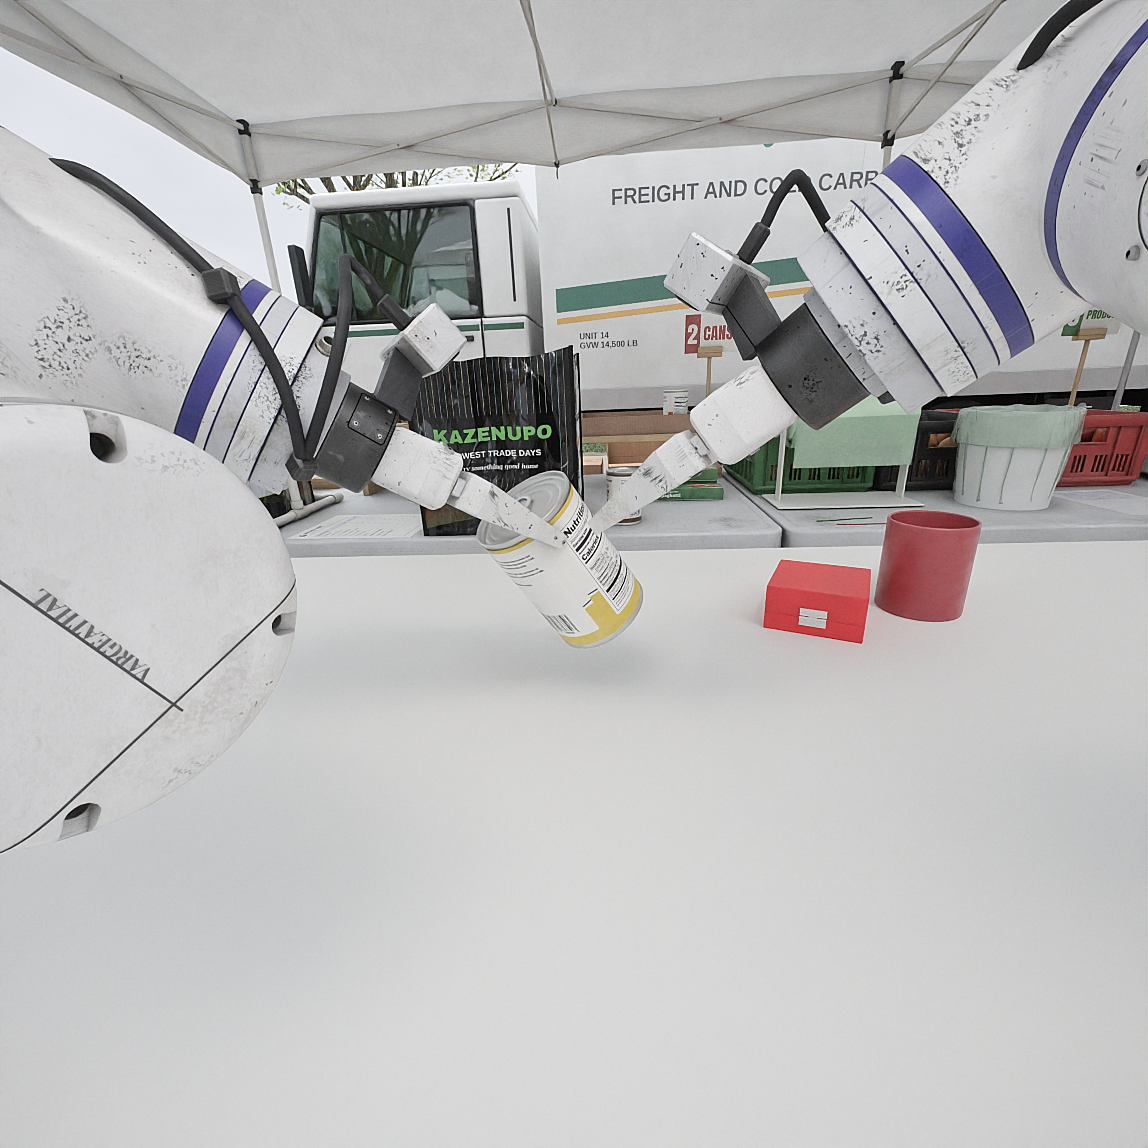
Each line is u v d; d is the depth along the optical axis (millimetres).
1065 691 419
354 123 2565
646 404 3978
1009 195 187
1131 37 149
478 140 2551
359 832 314
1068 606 563
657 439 1480
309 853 301
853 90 2392
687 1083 196
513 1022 217
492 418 1045
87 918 269
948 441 1345
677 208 3550
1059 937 240
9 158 205
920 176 204
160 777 131
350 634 570
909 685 435
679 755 366
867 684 439
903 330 215
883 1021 212
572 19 2125
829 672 459
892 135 2378
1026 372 3732
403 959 243
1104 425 1270
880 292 214
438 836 309
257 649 146
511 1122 188
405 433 290
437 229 4470
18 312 201
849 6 2095
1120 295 154
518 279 3955
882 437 1332
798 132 2438
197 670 134
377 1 2076
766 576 682
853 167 3409
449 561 795
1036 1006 215
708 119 2442
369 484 1602
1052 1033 206
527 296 4039
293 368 252
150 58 2082
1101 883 264
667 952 241
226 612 138
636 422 1477
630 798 331
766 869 279
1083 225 159
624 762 362
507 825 314
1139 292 144
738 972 232
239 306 235
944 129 204
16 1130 191
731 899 264
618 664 487
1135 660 457
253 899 275
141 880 289
